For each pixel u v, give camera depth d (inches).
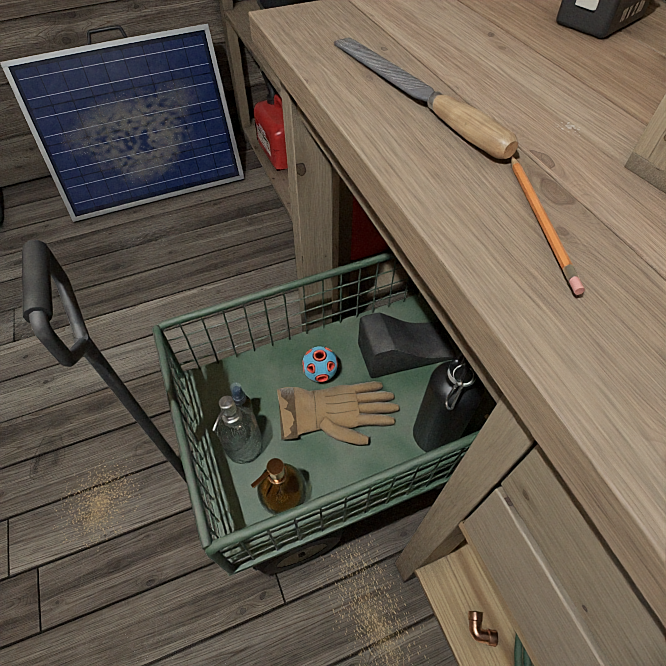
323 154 30.87
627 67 21.22
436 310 18.58
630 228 14.61
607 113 18.75
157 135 65.79
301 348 41.19
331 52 22.06
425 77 20.53
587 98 19.46
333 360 37.62
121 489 44.87
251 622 38.29
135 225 67.52
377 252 59.32
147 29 64.62
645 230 14.55
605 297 12.92
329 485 34.02
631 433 10.51
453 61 21.47
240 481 34.22
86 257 63.72
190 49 61.91
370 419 36.03
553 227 14.12
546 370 11.52
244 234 66.14
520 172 15.90
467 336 13.72
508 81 20.32
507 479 16.35
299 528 29.12
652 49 22.57
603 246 14.12
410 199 15.47
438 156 16.92
